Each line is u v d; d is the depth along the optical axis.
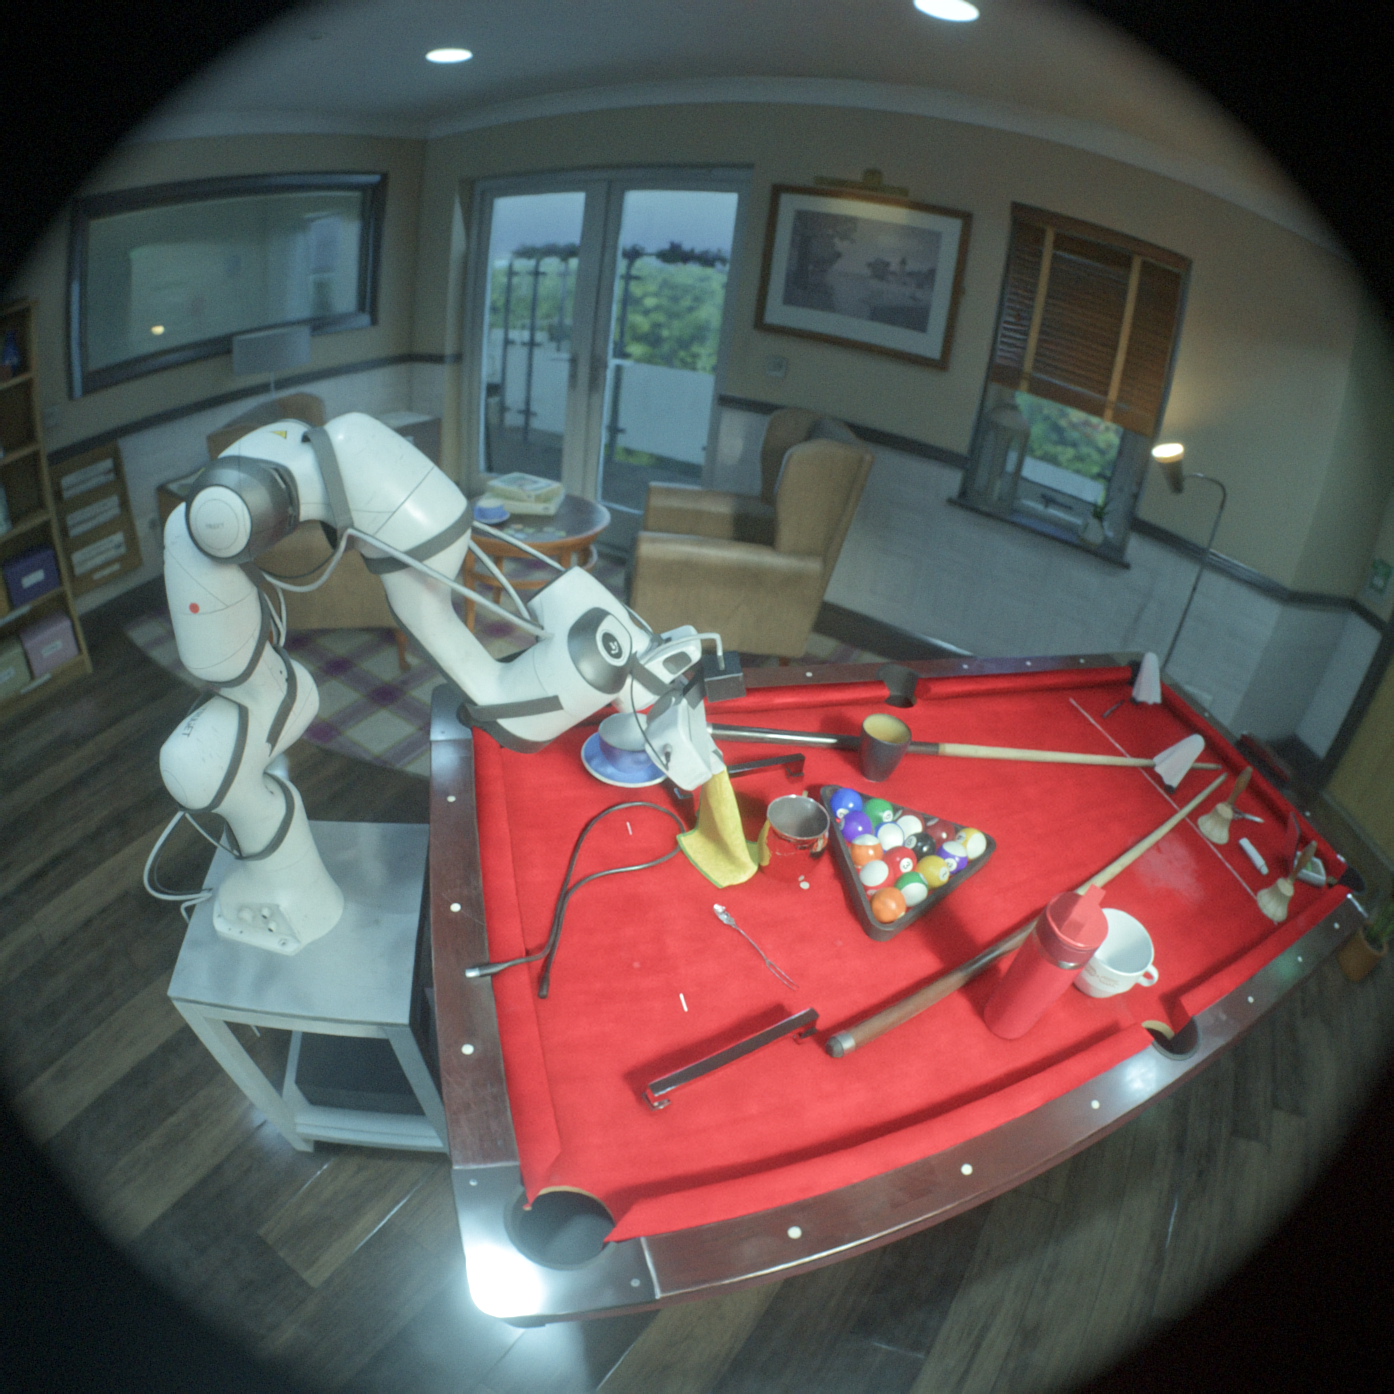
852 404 2.731
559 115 2.618
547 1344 0.860
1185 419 2.041
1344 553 2.087
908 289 2.374
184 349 2.446
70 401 1.999
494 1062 0.645
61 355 1.847
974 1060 0.727
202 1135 1.043
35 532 2.055
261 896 0.839
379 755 2.211
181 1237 0.815
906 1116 0.664
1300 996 1.561
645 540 2.330
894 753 1.110
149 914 1.492
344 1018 0.802
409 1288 0.904
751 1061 0.721
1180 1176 1.126
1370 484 1.908
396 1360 0.757
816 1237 0.512
